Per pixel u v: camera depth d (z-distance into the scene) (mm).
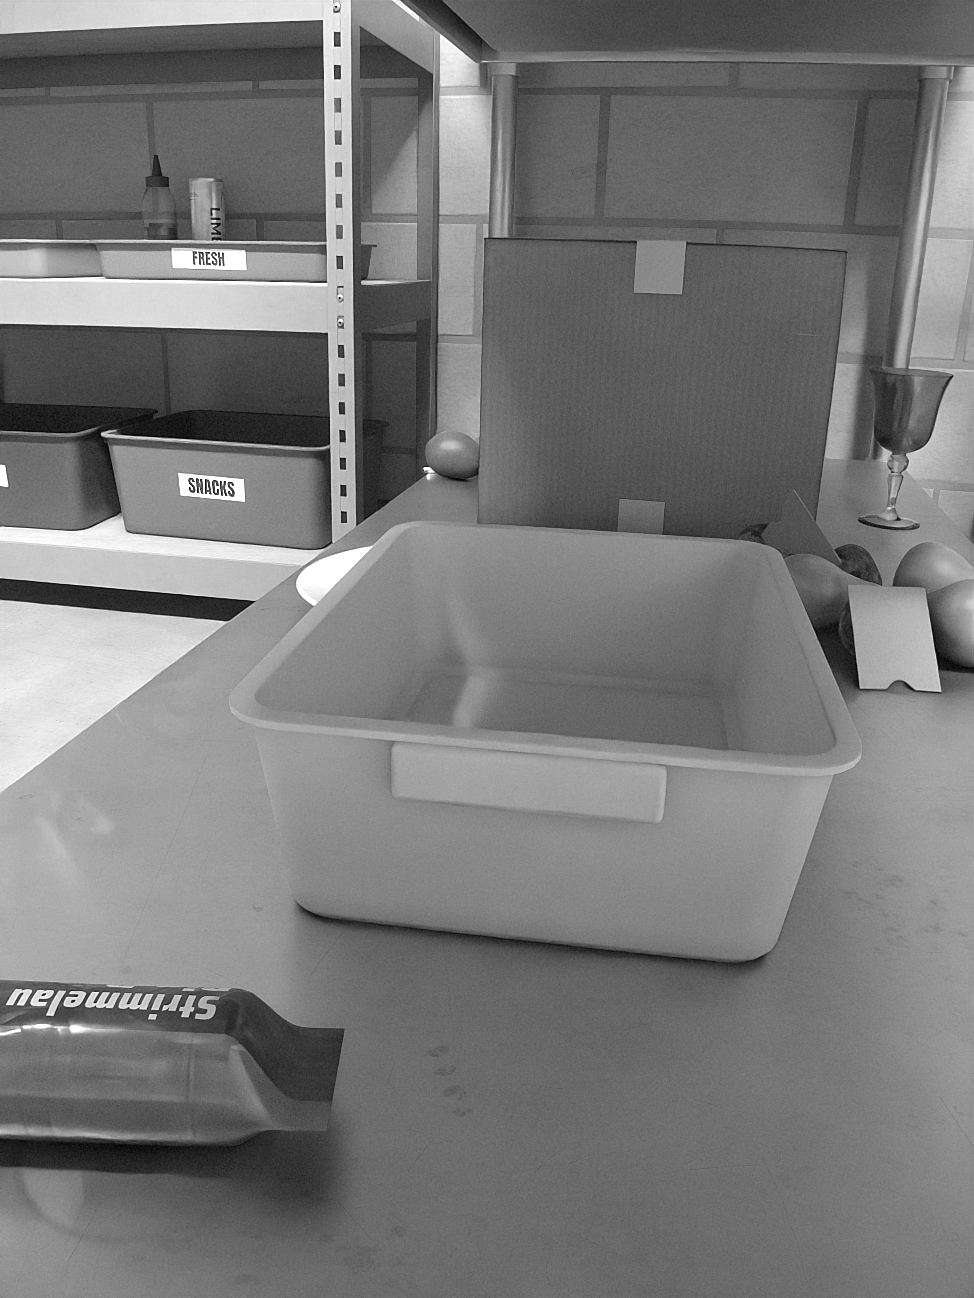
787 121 1635
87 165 1887
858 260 1682
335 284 1397
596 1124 377
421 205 1776
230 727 686
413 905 475
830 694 473
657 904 453
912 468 1773
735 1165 360
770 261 1016
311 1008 432
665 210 1717
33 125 1882
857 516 1308
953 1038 422
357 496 1501
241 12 1306
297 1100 352
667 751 414
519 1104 385
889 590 809
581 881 454
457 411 1902
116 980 445
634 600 744
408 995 442
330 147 1339
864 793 620
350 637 603
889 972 462
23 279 1498
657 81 1654
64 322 1496
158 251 1503
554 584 750
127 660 1476
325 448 1553
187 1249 323
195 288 1440
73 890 507
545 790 420
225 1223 333
